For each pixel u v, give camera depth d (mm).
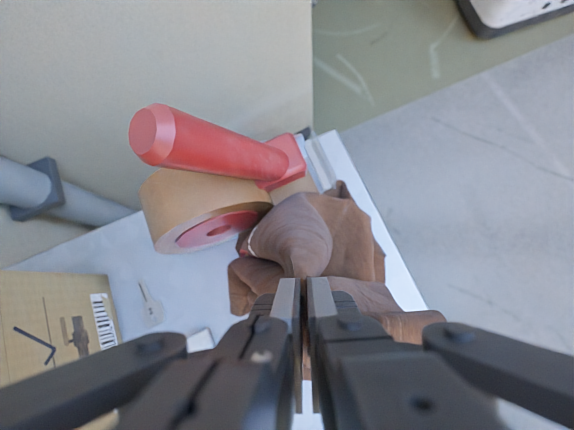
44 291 240
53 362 225
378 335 54
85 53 460
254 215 273
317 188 301
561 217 1144
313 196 286
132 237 332
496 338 51
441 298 1099
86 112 561
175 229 226
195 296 313
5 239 571
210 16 488
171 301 314
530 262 1112
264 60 624
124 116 608
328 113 1298
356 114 1290
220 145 181
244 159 203
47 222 689
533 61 1304
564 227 1134
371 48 1362
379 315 108
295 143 261
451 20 1374
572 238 1124
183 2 451
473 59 1322
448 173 1207
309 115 899
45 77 469
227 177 235
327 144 345
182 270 321
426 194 1192
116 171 764
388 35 1374
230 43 551
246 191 240
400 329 102
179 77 575
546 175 1184
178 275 320
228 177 235
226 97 679
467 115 1261
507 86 1283
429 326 57
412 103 1288
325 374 56
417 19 1385
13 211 596
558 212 1149
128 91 556
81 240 334
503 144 1223
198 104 663
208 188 226
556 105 1251
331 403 55
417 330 102
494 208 1165
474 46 1336
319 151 344
